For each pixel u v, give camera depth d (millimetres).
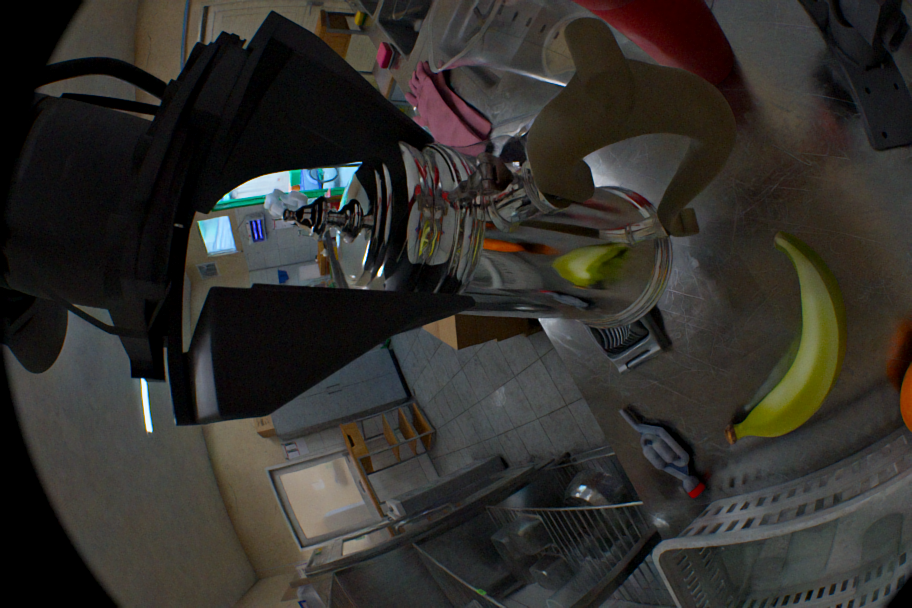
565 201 93
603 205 159
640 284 188
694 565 232
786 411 177
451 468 3159
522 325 1588
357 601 766
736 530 180
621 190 215
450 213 93
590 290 155
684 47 166
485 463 2109
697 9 132
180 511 1068
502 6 199
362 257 92
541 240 119
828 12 82
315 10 1757
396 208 86
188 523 1079
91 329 709
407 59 712
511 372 1934
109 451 542
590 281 150
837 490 114
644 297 201
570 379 1545
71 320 483
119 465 587
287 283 4042
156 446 1190
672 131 53
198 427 2247
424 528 1140
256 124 80
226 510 1951
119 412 831
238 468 2360
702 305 282
